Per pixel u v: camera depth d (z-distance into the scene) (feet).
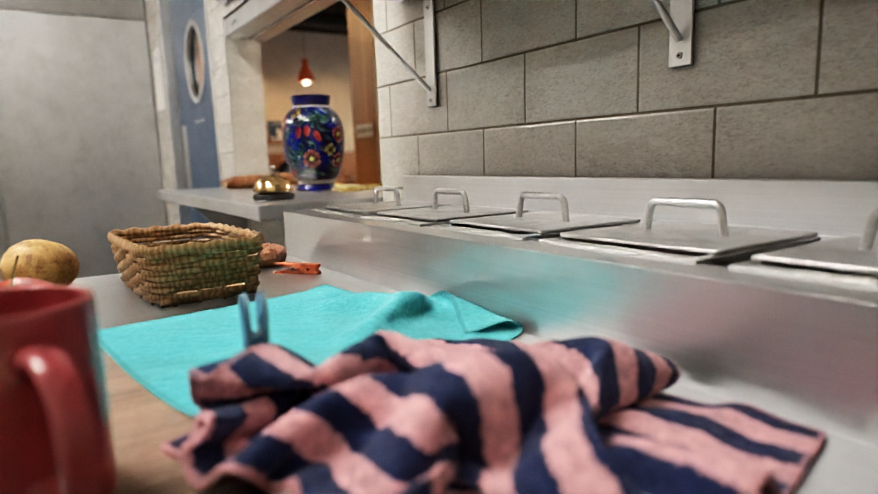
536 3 2.772
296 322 1.966
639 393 1.177
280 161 29.584
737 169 2.077
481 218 2.425
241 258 2.368
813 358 1.129
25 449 0.826
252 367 1.066
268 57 28.770
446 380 0.907
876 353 1.042
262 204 3.821
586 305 1.588
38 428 0.835
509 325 1.838
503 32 2.980
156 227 2.889
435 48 3.475
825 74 1.818
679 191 2.219
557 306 1.679
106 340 1.828
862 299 1.061
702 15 2.118
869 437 1.066
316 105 5.245
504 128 3.056
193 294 2.282
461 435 0.948
